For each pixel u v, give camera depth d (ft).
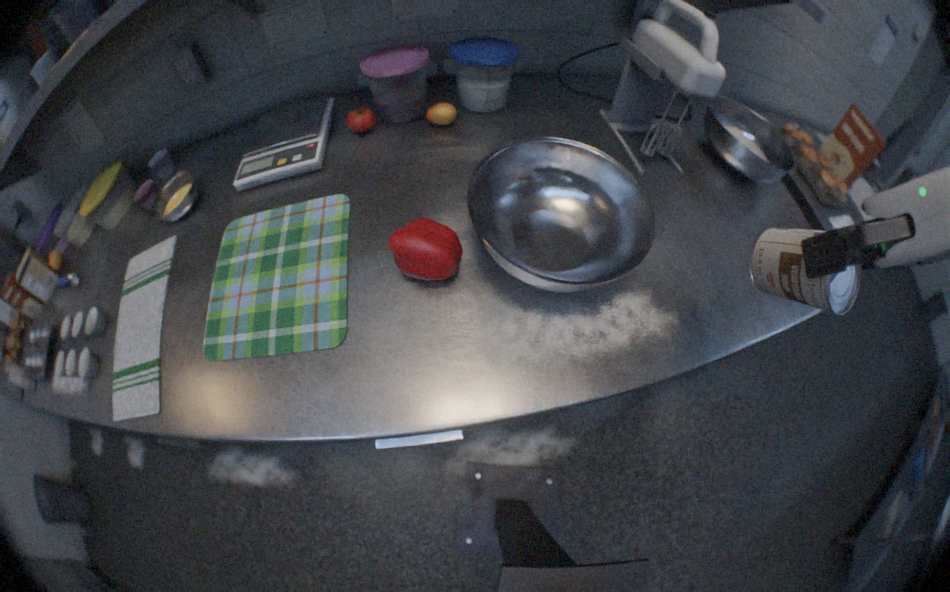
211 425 1.090
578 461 3.633
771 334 1.318
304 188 1.692
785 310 1.381
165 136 1.836
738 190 1.788
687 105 1.430
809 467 3.165
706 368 4.135
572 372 1.260
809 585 1.882
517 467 3.577
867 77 1.591
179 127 1.840
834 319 4.444
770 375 4.018
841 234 0.397
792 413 3.675
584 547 3.099
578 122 1.983
